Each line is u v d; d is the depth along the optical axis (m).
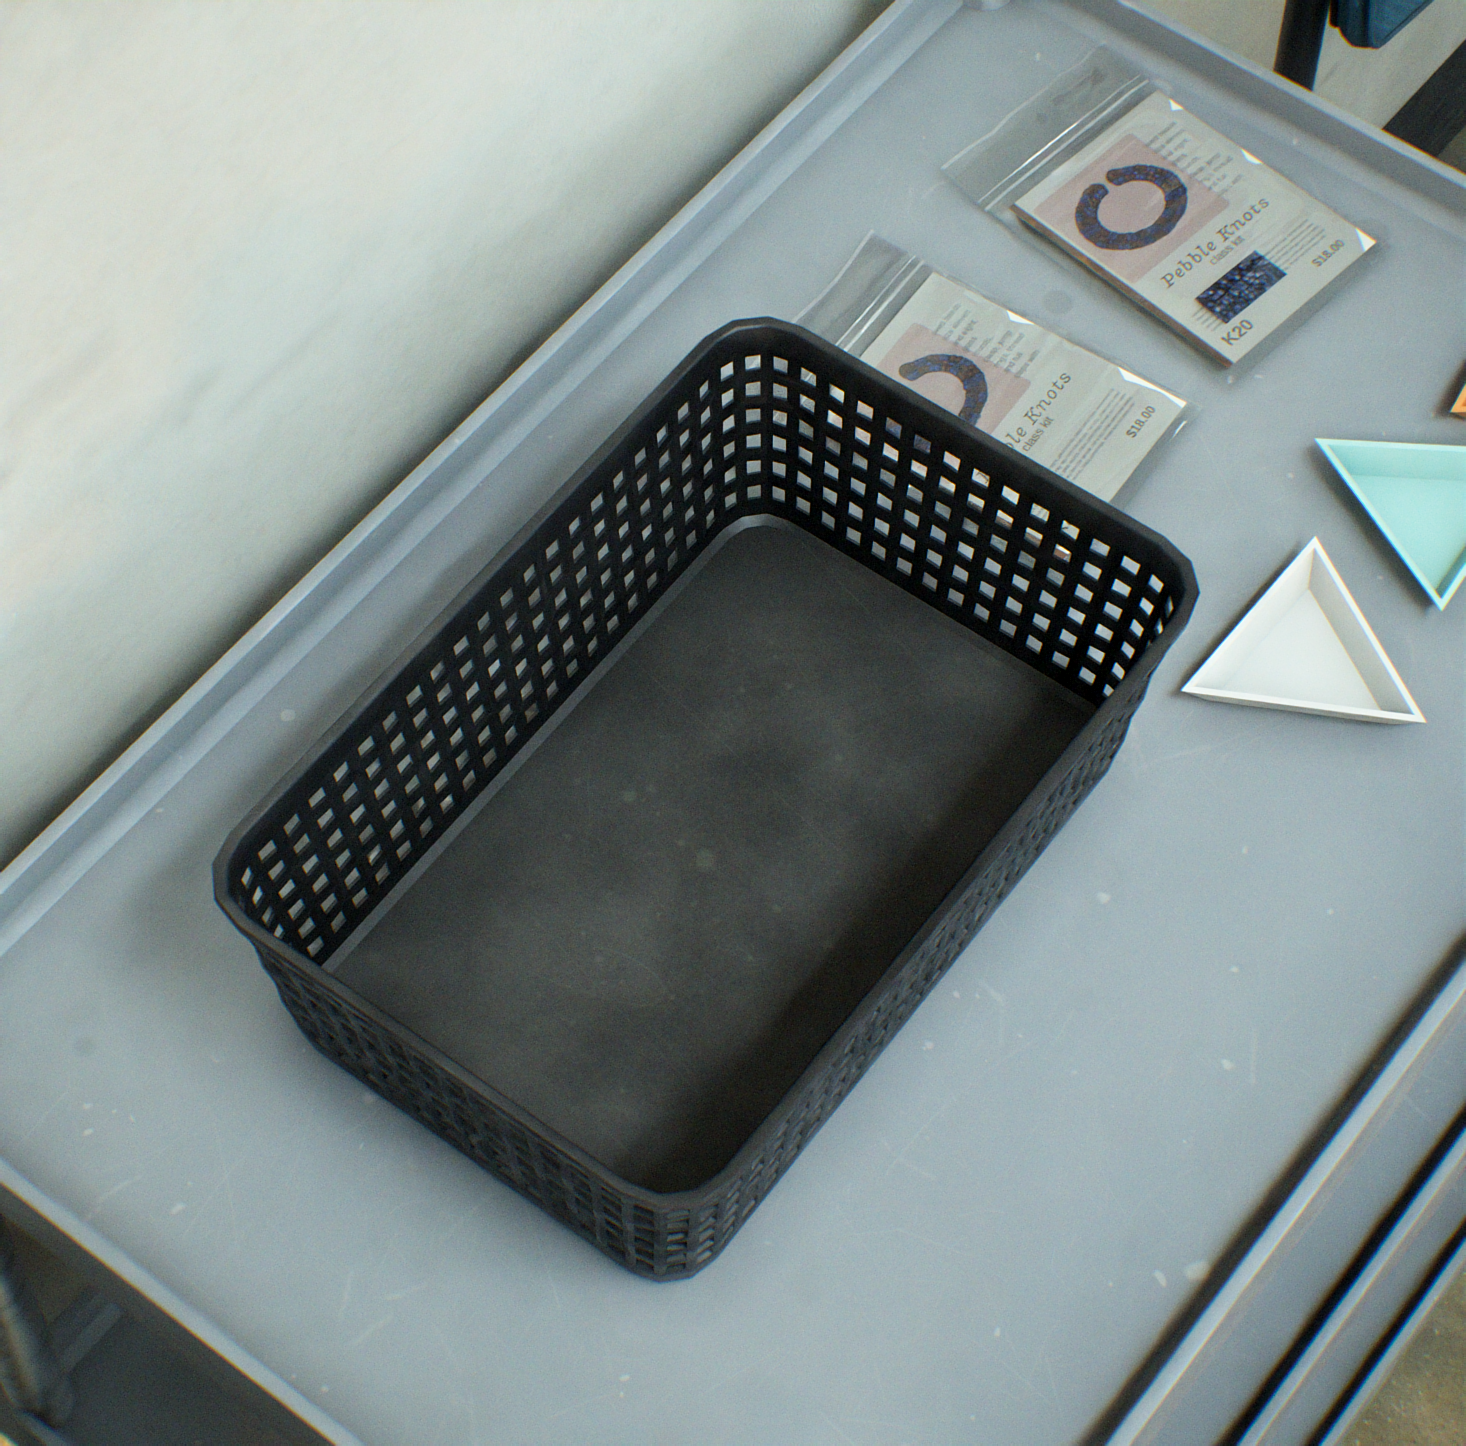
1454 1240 1.793
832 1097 1.128
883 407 1.206
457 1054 1.160
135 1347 1.434
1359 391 1.323
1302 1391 1.430
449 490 1.293
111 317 1.176
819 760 1.225
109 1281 1.113
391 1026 1.059
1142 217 1.365
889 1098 1.156
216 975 1.182
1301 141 1.392
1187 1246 1.127
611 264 1.466
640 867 1.201
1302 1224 1.130
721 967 1.179
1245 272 1.345
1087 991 1.179
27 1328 1.333
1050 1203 1.135
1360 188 1.380
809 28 1.497
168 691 1.353
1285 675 1.248
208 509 1.301
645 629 1.256
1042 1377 1.101
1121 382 1.317
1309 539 1.284
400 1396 1.098
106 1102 1.155
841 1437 1.090
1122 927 1.193
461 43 1.266
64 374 1.172
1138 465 1.303
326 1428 1.069
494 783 1.218
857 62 1.395
